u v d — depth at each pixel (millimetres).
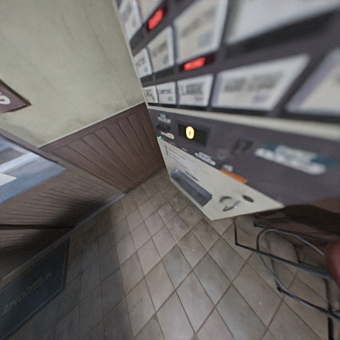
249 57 122
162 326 576
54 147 566
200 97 199
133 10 200
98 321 648
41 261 995
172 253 783
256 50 114
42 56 387
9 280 953
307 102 106
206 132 250
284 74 106
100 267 841
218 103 178
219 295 599
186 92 218
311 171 142
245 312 542
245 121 169
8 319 758
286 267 610
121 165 965
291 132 134
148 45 224
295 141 136
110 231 1029
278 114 132
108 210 1213
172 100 270
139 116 767
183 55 176
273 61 110
